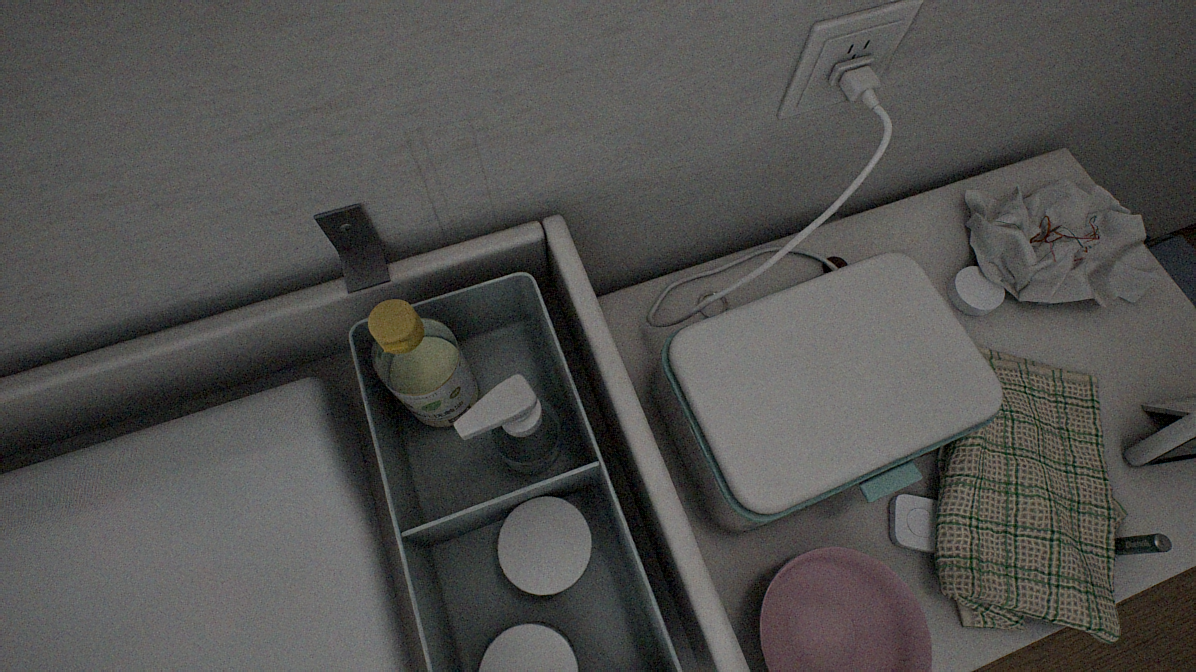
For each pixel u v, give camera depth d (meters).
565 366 0.411
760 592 0.515
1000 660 1.228
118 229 0.353
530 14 0.323
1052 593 0.493
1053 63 0.568
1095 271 0.629
